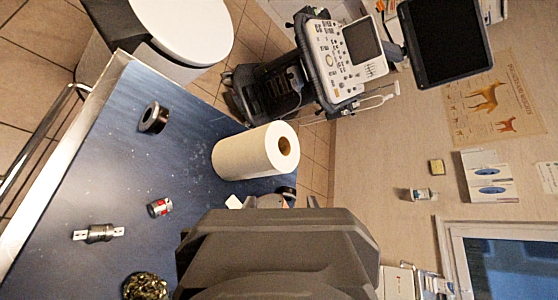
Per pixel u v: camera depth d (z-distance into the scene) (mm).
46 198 395
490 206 1561
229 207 593
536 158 1511
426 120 2076
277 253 110
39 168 877
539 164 1490
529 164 1521
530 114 1622
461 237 1648
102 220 401
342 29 1331
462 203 1665
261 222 134
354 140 2487
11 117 849
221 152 562
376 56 1317
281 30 2365
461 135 1845
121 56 529
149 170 474
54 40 984
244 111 1518
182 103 558
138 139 469
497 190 1493
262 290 65
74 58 1024
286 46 2378
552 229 1406
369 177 2204
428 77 1356
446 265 1553
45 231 348
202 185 556
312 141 2401
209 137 597
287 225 130
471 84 1953
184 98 565
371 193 2127
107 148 427
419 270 1258
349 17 2139
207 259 107
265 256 108
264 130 483
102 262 390
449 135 1903
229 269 99
